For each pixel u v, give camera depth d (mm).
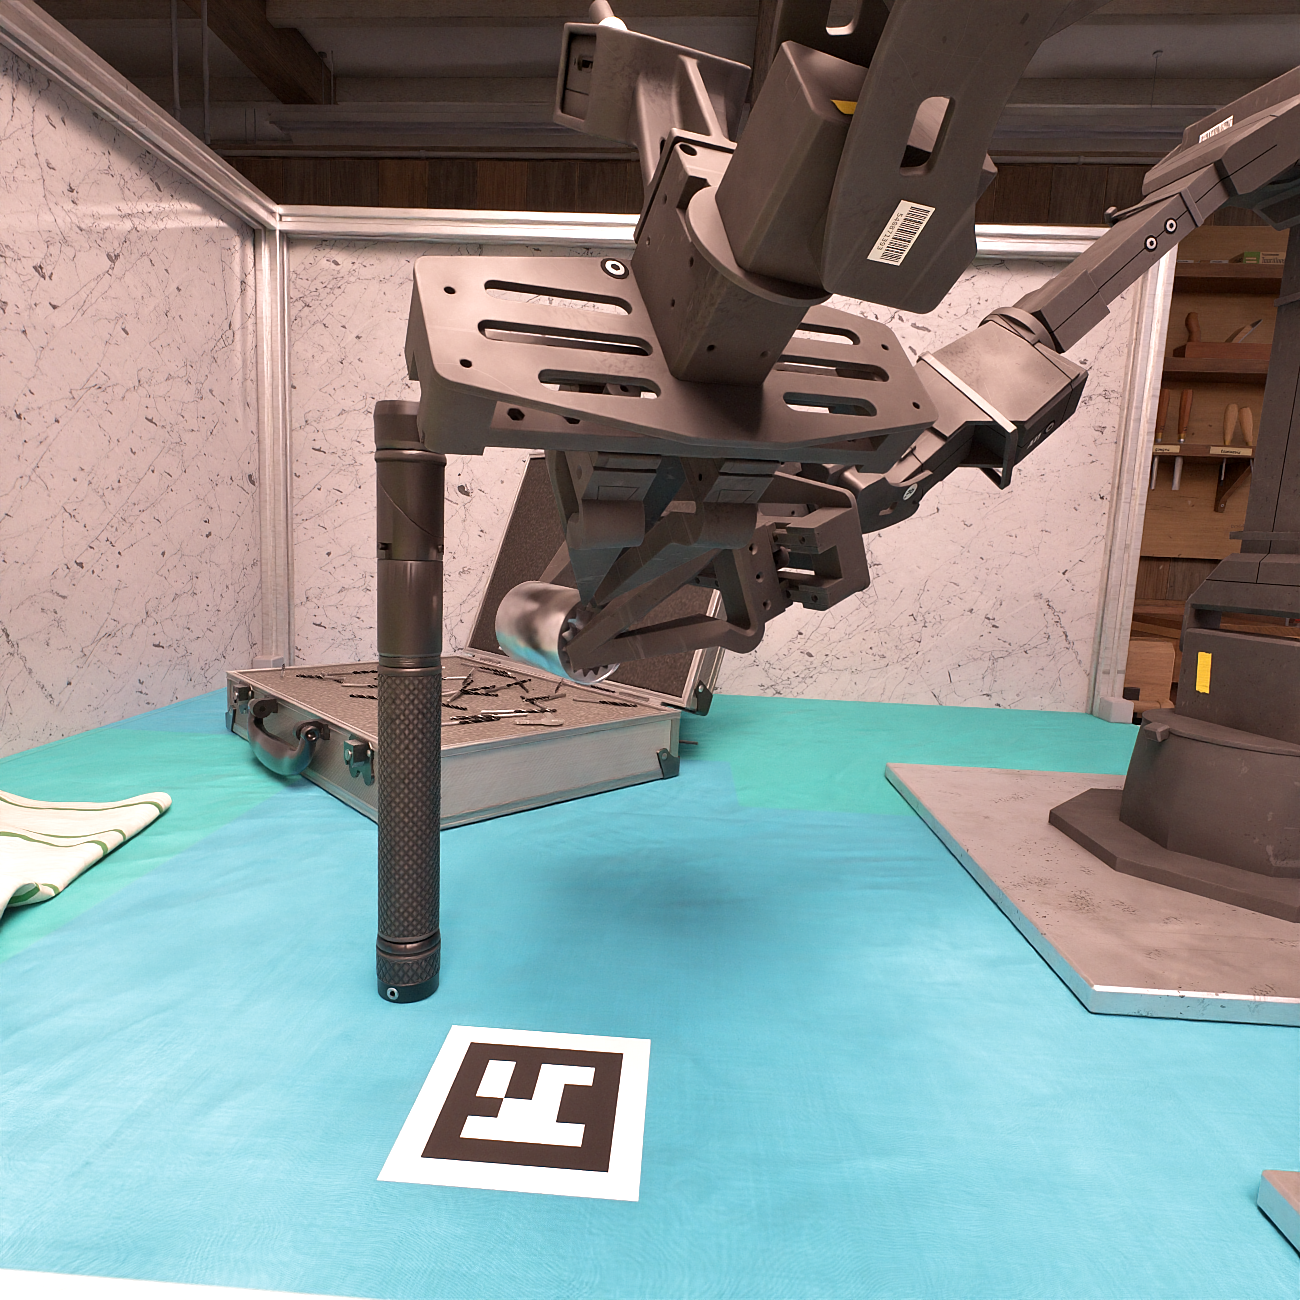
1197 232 2138
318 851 493
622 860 500
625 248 997
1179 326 2170
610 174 2273
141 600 814
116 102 705
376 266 1015
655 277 213
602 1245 227
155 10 3072
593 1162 257
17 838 465
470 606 1066
